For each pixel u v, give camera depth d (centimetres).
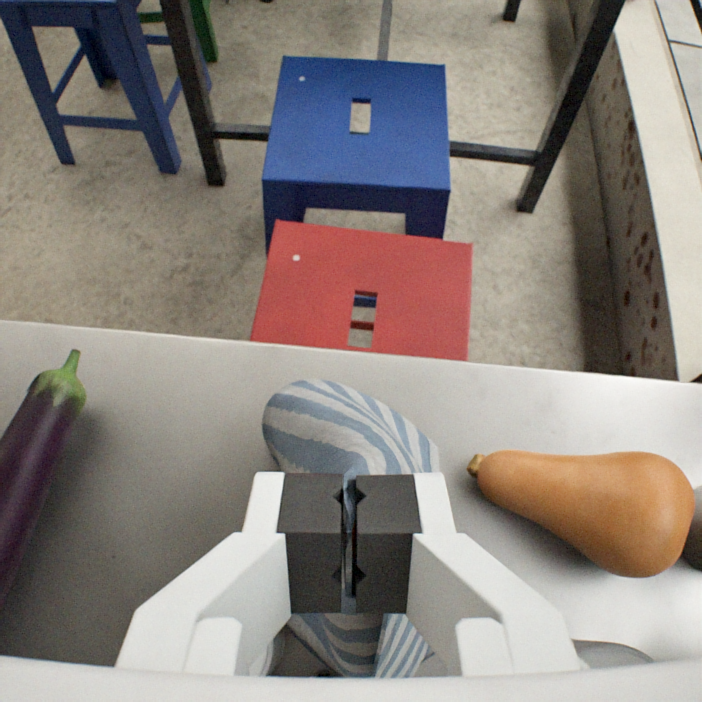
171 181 136.7
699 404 36.9
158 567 32.8
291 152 82.8
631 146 119.4
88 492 34.4
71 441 35.6
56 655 30.7
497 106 147.4
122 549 33.2
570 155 141.4
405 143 83.7
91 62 141.0
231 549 8.3
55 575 32.4
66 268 127.3
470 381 37.4
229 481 34.8
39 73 114.0
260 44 155.8
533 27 161.0
